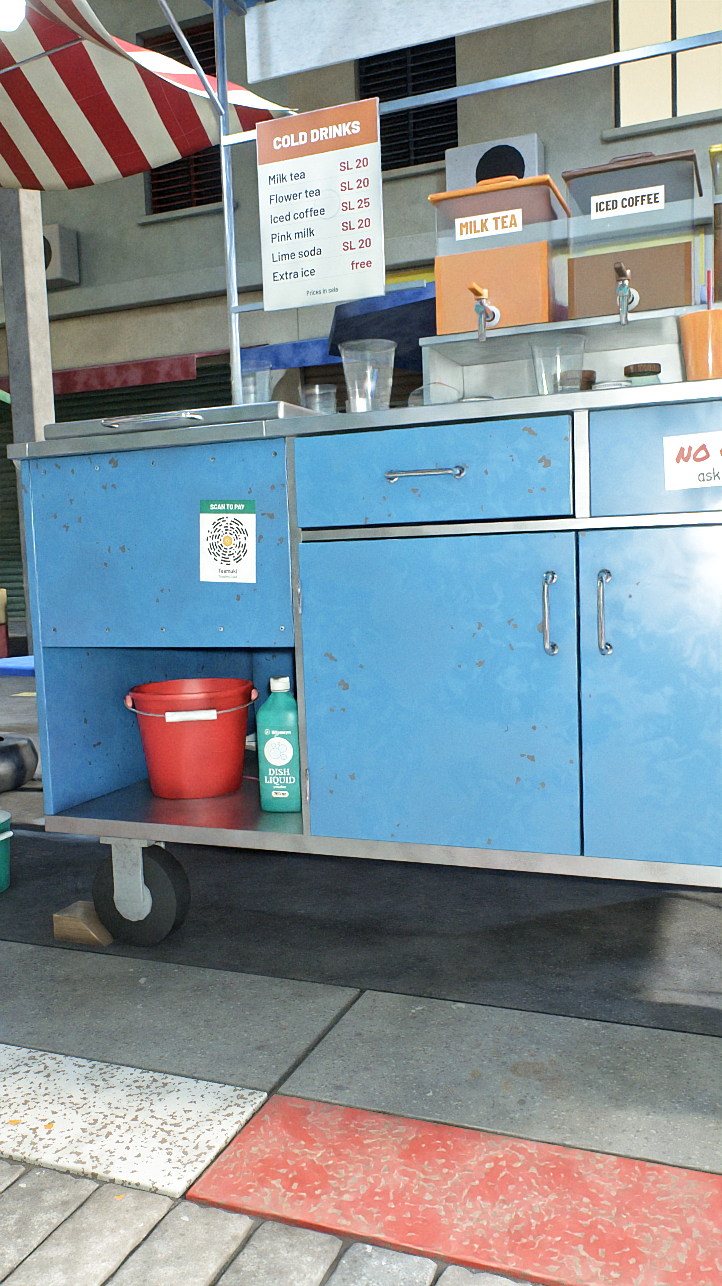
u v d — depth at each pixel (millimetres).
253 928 1877
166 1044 1438
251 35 2426
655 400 1318
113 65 3293
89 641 1712
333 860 2277
